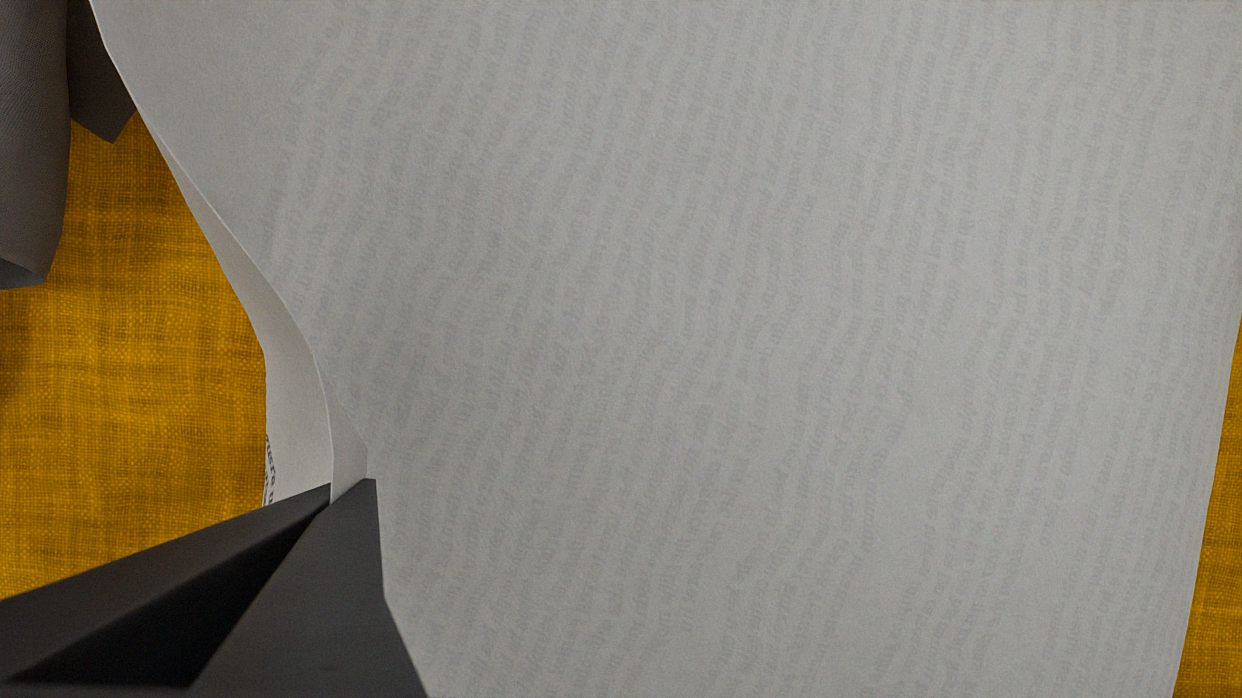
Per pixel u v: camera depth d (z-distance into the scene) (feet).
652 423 0.464
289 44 0.426
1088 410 0.513
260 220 0.429
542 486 0.465
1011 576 0.507
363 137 0.446
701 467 0.471
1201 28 0.528
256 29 0.412
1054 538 0.510
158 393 0.667
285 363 0.390
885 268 0.508
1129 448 0.517
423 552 0.478
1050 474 0.509
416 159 0.447
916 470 0.497
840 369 0.491
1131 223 0.525
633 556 0.474
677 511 0.472
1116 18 0.536
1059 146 0.534
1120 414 0.515
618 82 0.475
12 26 0.558
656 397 0.463
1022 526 0.507
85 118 0.636
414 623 0.485
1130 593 0.522
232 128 0.406
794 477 0.482
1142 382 0.518
